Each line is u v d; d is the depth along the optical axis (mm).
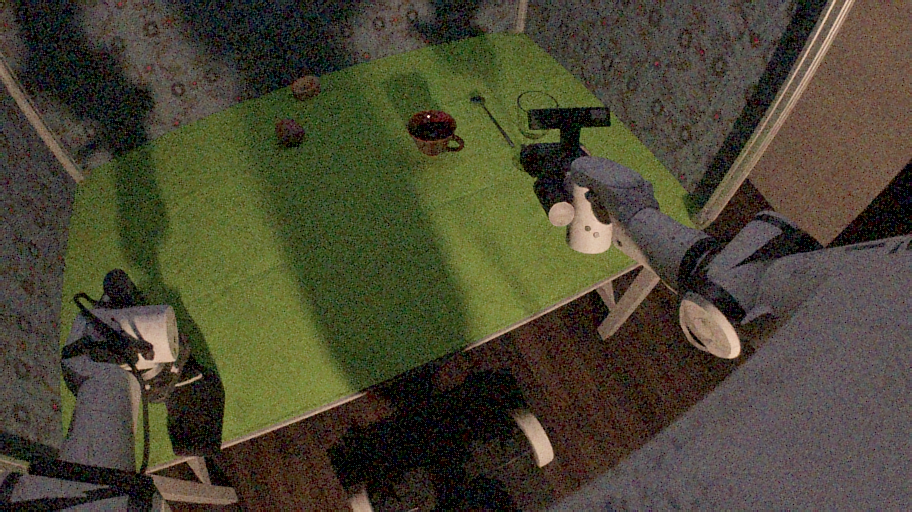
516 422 1186
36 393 524
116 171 933
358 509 993
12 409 442
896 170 1167
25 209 642
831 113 1393
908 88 994
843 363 56
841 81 1284
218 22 859
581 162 534
